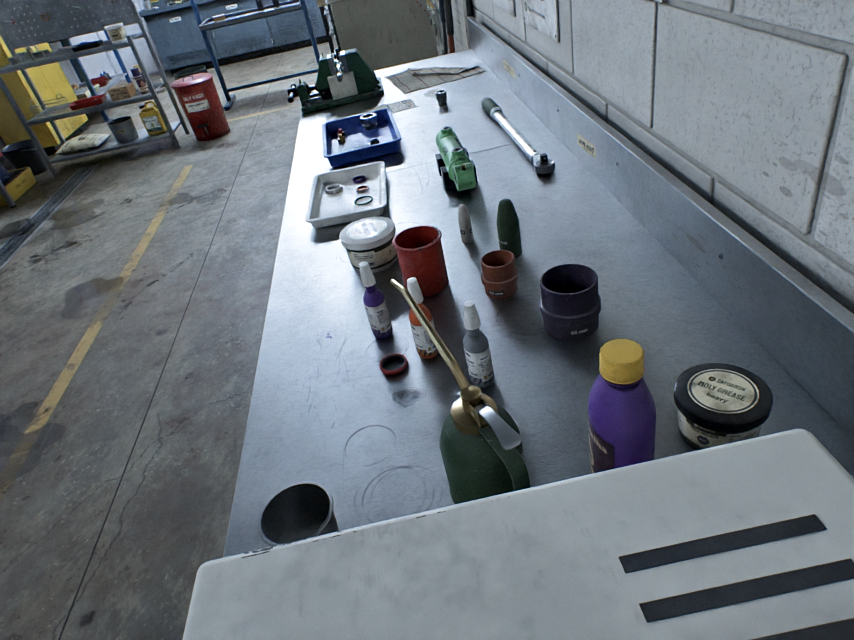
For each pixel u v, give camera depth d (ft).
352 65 6.324
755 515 0.899
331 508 1.912
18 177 15.799
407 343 2.787
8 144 18.403
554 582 0.871
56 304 10.294
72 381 8.283
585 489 0.988
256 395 2.681
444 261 3.059
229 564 0.998
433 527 0.982
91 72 25.226
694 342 2.438
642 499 0.954
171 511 6.044
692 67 2.696
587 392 2.321
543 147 4.413
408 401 2.466
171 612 5.132
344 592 0.919
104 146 16.830
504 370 2.511
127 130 16.586
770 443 0.996
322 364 2.777
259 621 0.907
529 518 0.963
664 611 0.810
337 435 2.382
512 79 5.537
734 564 0.846
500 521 0.968
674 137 3.006
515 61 5.270
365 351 2.797
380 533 0.992
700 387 1.977
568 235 3.316
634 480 0.985
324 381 2.673
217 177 14.199
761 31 2.198
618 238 3.194
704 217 2.562
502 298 2.936
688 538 0.888
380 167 4.557
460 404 1.849
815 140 2.030
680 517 0.917
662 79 2.998
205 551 5.573
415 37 11.132
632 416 1.560
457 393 2.451
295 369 2.784
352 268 3.465
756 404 1.879
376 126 5.508
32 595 5.545
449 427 1.876
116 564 5.645
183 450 6.739
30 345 9.308
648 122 3.263
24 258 12.250
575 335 2.568
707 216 2.535
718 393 1.942
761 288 2.257
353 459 2.263
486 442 1.800
